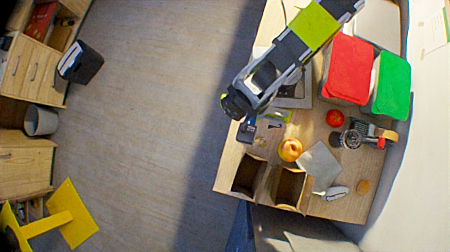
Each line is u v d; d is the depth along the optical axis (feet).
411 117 2.106
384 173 2.415
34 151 4.324
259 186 2.062
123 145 5.444
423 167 1.721
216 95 5.478
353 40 2.054
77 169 5.424
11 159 3.412
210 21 5.547
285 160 2.334
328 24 1.227
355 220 2.452
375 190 2.463
